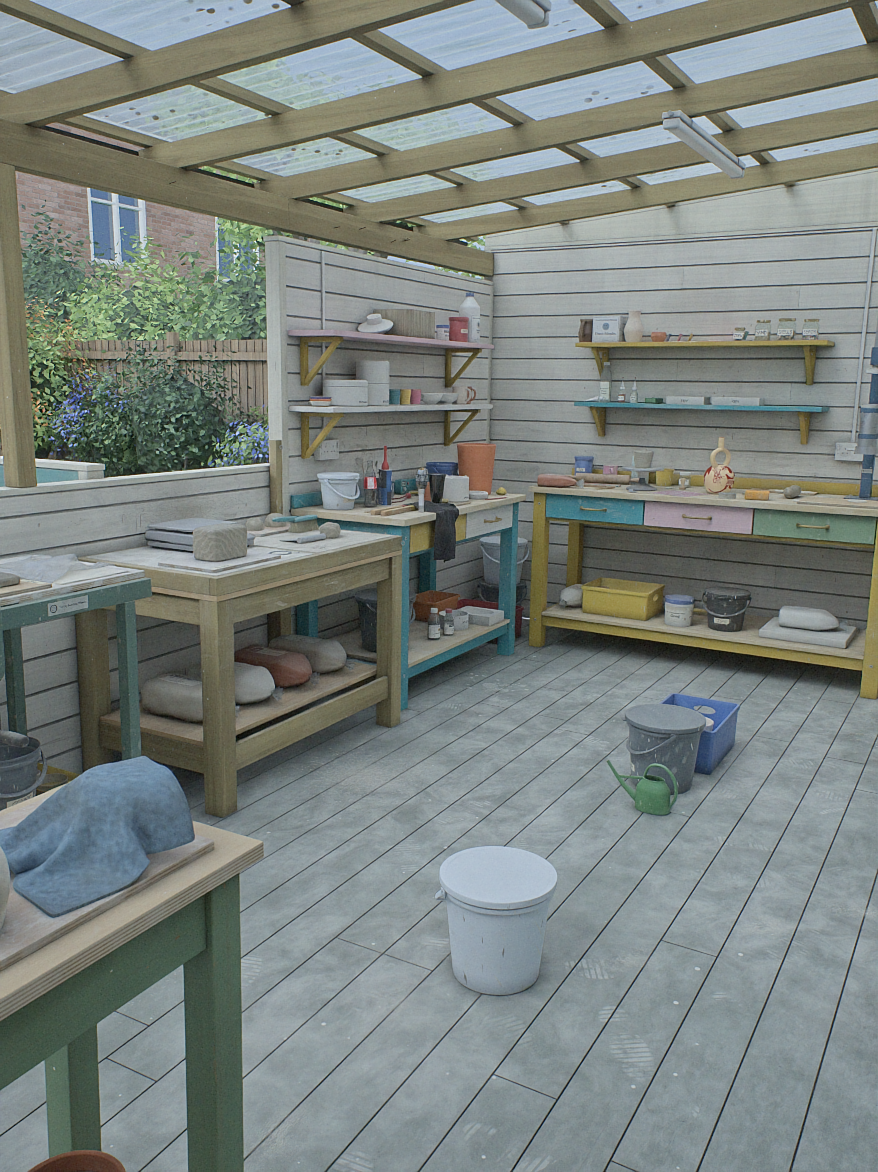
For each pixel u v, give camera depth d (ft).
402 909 8.959
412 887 9.349
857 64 10.367
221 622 10.393
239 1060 4.543
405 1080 6.808
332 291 14.953
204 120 40.774
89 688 11.466
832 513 15.091
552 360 19.045
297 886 9.336
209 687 10.542
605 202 16.198
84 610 9.007
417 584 18.081
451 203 15.167
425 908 8.983
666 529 16.544
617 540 18.966
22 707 10.525
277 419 14.267
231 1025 4.463
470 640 16.130
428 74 10.356
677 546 18.414
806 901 9.256
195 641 13.182
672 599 16.869
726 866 9.885
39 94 10.109
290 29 8.578
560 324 18.856
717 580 18.150
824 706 14.932
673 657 17.470
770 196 16.760
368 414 16.126
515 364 19.431
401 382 16.884
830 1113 6.593
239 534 11.144
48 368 33.611
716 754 12.348
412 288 16.871
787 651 15.878
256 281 37.985
